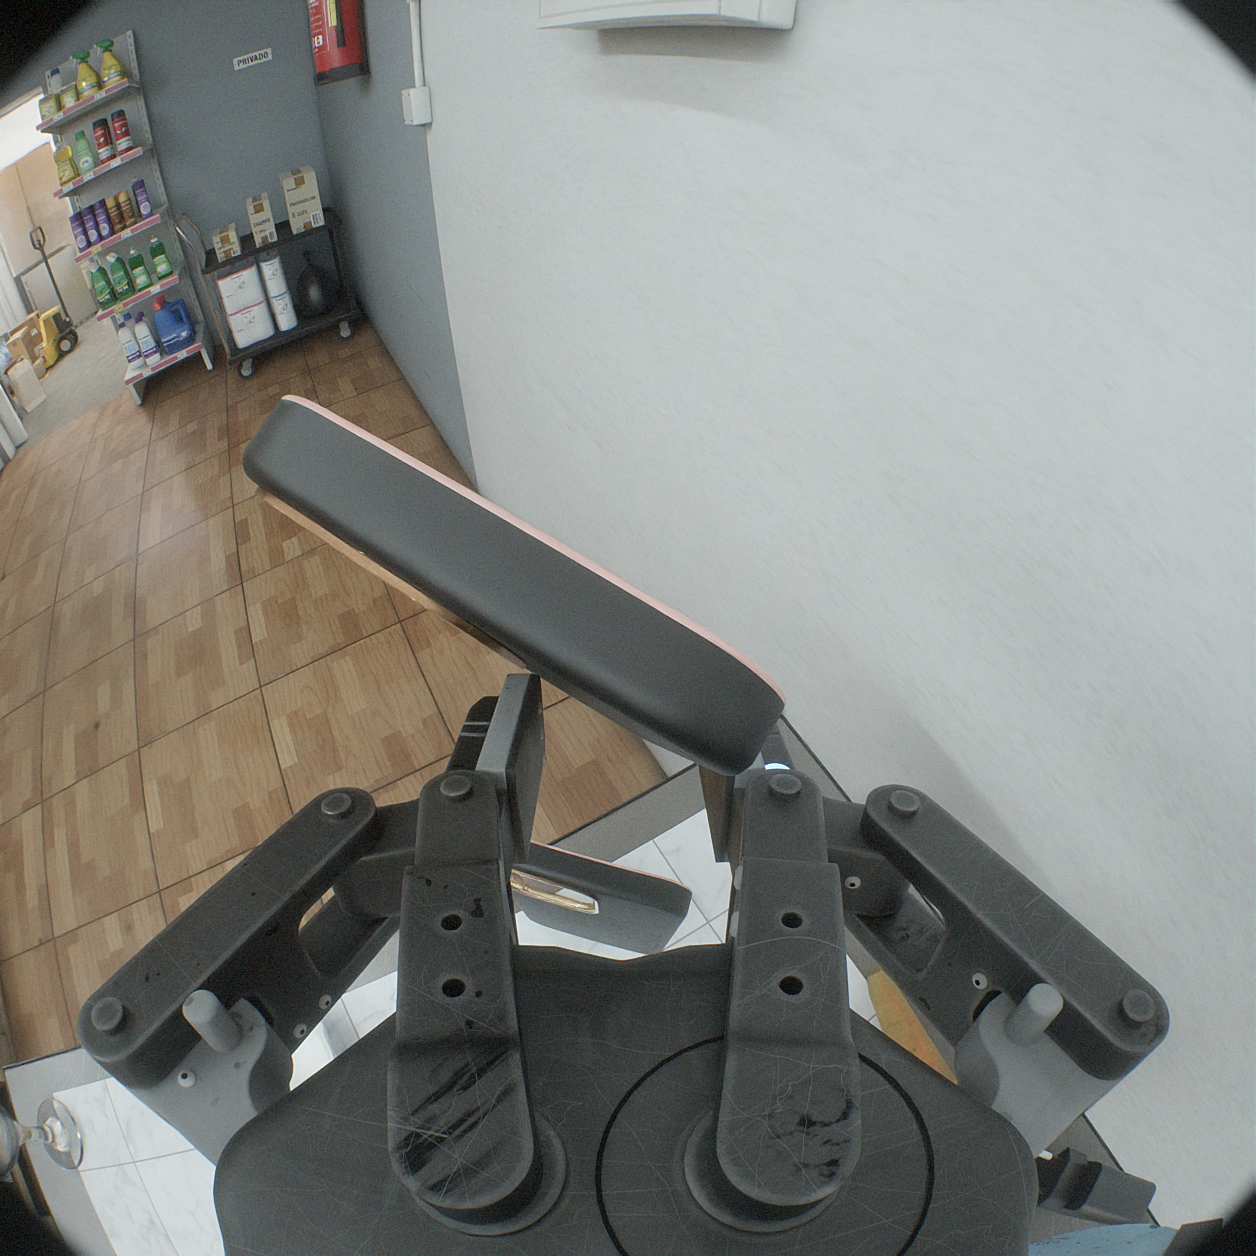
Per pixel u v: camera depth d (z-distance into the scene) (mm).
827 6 254
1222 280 166
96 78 1043
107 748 1311
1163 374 227
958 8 188
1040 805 437
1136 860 349
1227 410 199
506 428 1361
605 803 1338
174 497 1955
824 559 588
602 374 830
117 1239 137
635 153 523
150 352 2258
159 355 2311
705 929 319
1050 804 426
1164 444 245
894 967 80
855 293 402
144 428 2294
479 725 115
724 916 324
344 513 57
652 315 654
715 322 565
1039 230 250
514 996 53
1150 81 131
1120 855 364
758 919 61
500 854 77
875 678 590
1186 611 268
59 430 2396
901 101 269
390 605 1653
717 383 612
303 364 2546
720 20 299
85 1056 218
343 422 59
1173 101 128
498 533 58
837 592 591
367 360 2530
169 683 1457
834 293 419
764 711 62
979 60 205
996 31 182
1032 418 323
